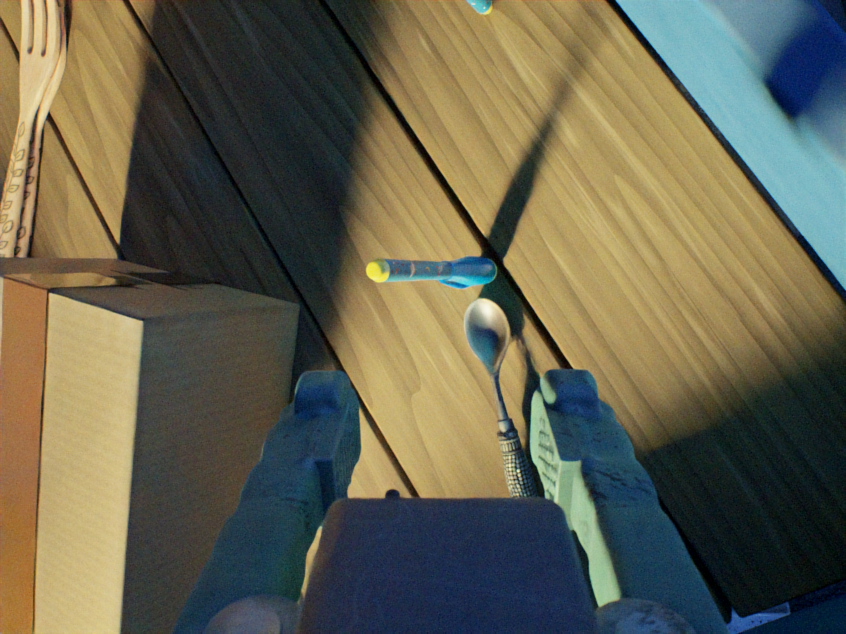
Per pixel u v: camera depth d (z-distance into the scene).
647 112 0.356
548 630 0.060
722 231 0.344
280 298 0.490
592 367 0.383
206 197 0.518
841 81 0.176
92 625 0.393
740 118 0.258
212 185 0.514
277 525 0.131
